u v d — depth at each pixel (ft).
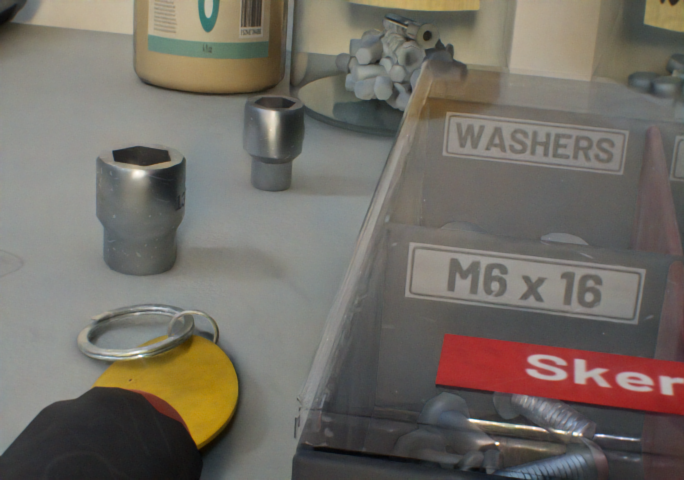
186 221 1.265
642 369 0.666
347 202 1.335
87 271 1.152
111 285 1.130
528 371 0.656
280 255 1.208
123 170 1.112
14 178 1.335
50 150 1.413
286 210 1.305
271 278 1.163
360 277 0.823
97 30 1.936
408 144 0.952
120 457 0.713
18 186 1.317
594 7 1.831
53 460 0.688
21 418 0.931
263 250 1.216
